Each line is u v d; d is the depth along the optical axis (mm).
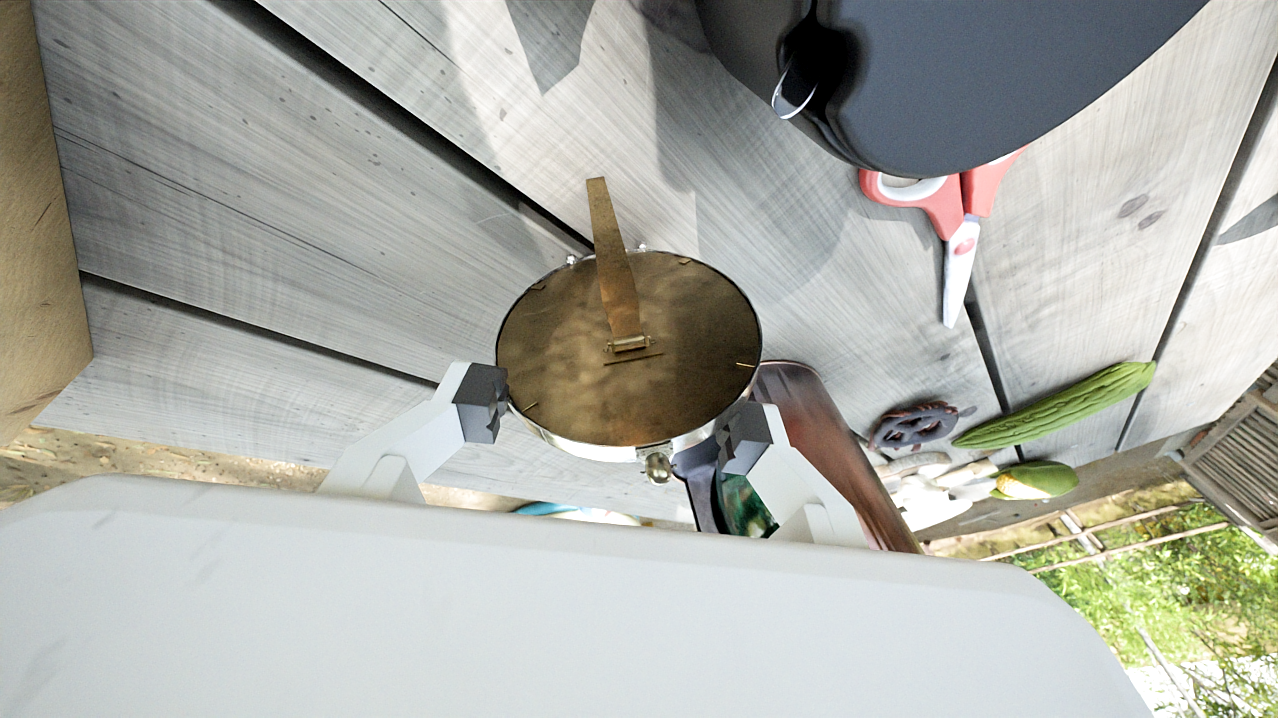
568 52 131
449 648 55
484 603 60
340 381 231
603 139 154
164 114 125
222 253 162
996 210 219
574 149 155
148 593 54
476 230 174
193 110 126
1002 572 80
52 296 148
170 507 62
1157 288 312
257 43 117
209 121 128
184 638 51
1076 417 419
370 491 76
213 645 51
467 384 101
